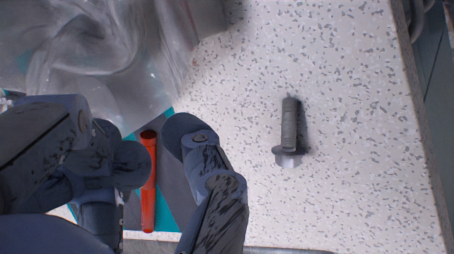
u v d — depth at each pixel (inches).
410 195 11.46
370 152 11.47
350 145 11.69
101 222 5.98
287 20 10.93
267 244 15.29
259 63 11.95
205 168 5.66
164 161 16.01
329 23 10.41
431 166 11.31
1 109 19.70
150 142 15.06
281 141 12.06
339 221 13.12
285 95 12.00
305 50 11.06
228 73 12.65
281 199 13.93
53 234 2.53
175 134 6.71
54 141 4.04
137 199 18.10
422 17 13.09
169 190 16.68
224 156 6.03
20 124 3.76
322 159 12.37
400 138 10.85
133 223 19.14
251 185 14.32
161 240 18.69
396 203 11.80
